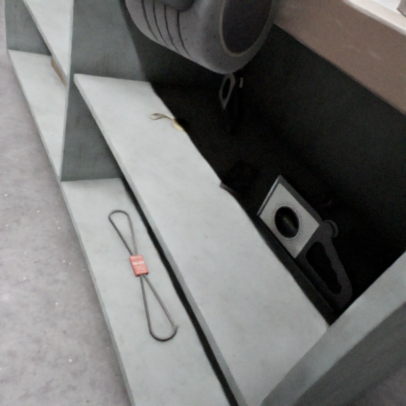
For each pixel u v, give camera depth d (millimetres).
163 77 1112
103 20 930
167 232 655
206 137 964
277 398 413
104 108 902
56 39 1187
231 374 501
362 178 907
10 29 1678
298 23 303
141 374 833
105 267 1007
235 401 859
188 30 254
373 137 876
